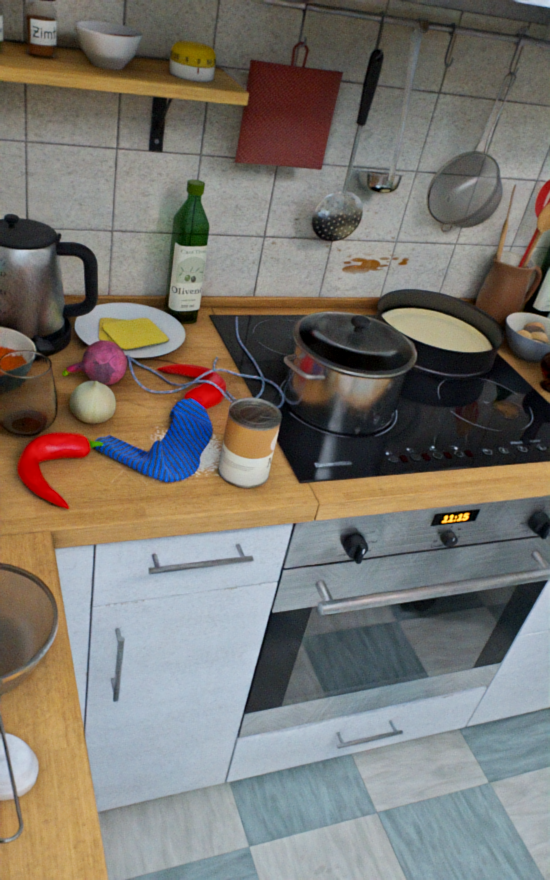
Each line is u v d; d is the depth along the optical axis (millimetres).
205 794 1675
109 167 1331
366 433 1272
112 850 1548
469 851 1676
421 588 1293
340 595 1314
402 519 1239
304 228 1528
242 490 1110
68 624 1138
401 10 1327
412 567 1332
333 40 1321
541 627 1626
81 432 1154
